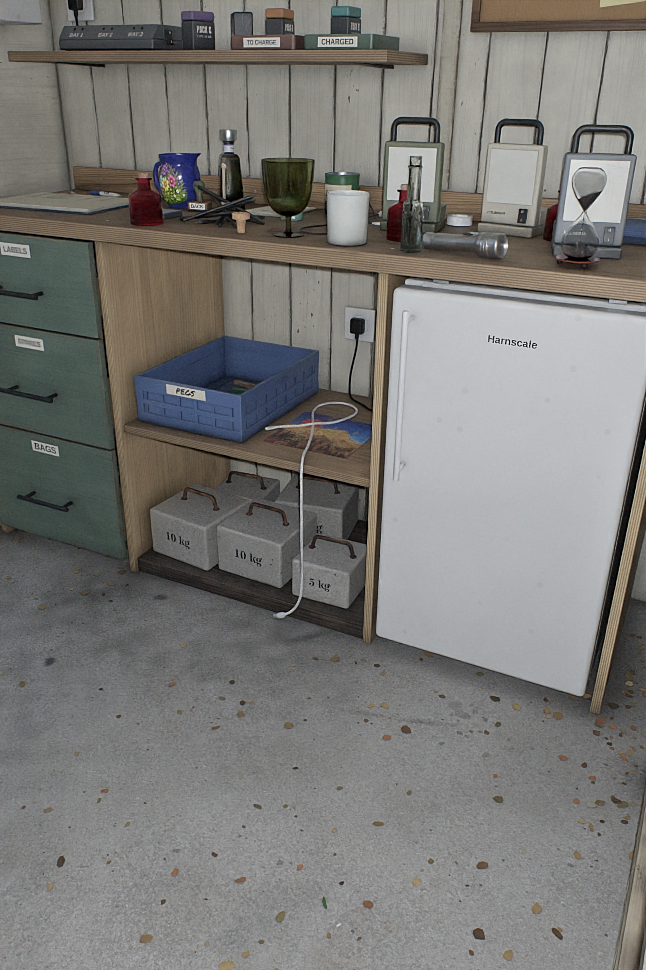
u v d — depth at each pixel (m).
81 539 2.178
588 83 1.670
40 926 1.254
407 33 1.785
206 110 2.070
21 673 1.789
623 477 1.454
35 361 1.990
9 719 1.660
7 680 1.768
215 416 1.888
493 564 1.643
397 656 1.860
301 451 1.855
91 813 1.449
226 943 1.234
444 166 1.854
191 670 1.806
